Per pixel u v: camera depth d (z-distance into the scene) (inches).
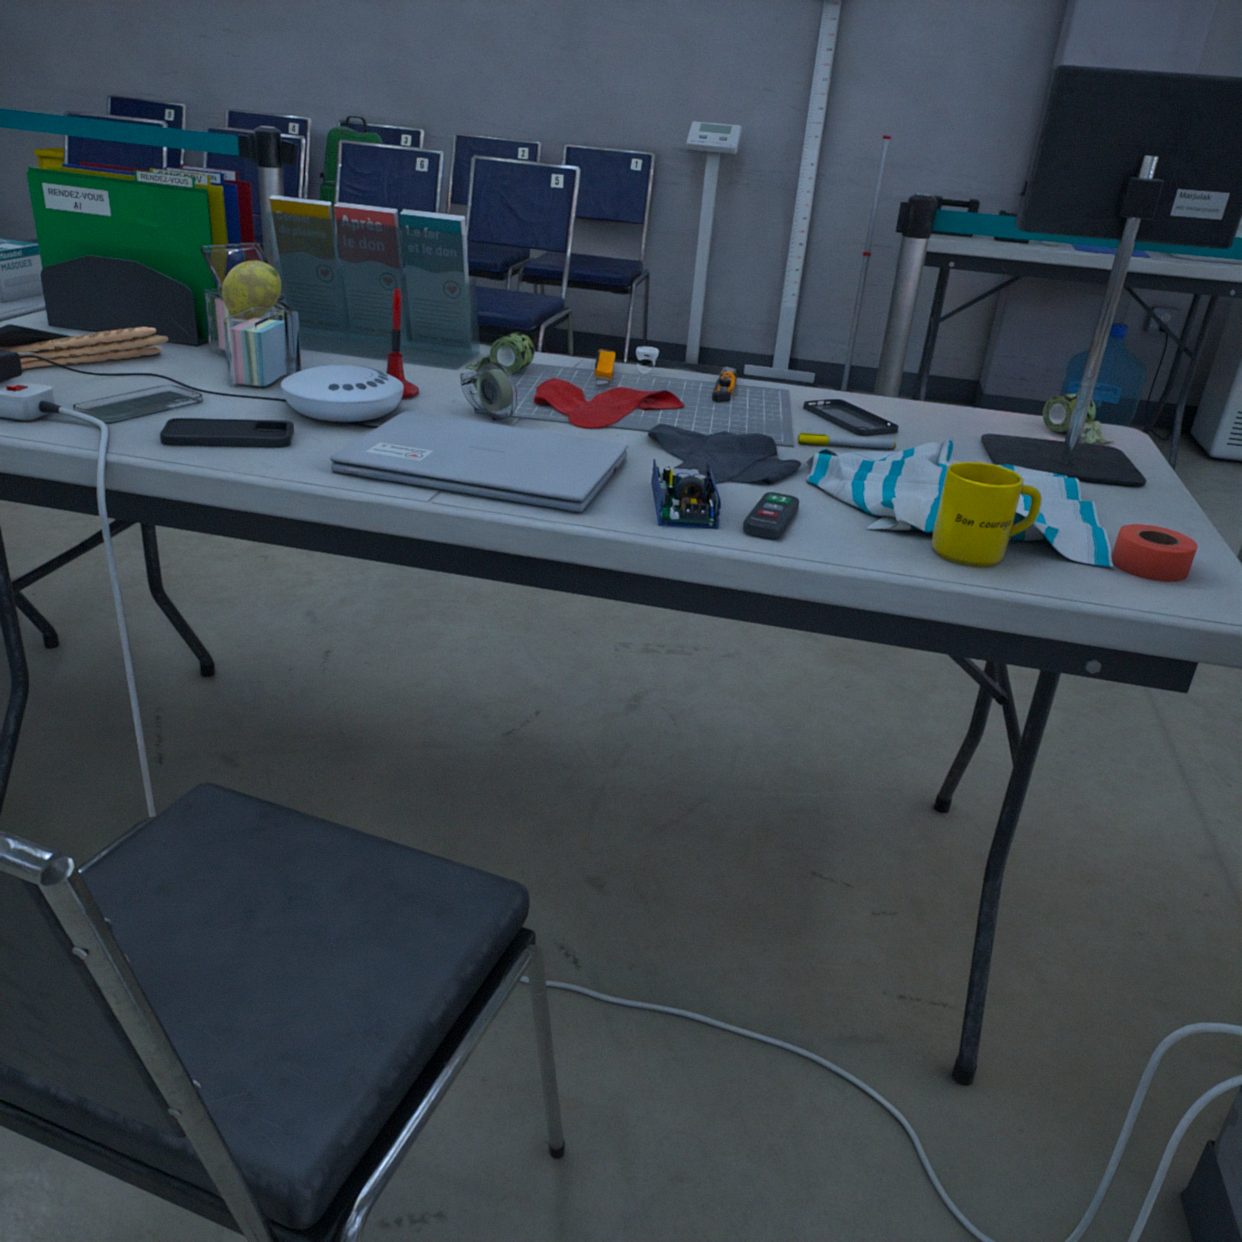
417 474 50.73
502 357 69.70
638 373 72.52
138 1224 49.40
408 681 92.14
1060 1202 53.81
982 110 168.07
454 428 56.60
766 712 92.08
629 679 95.22
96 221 68.99
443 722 87.00
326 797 77.39
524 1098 56.57
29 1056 27.33
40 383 60.49
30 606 88.96
